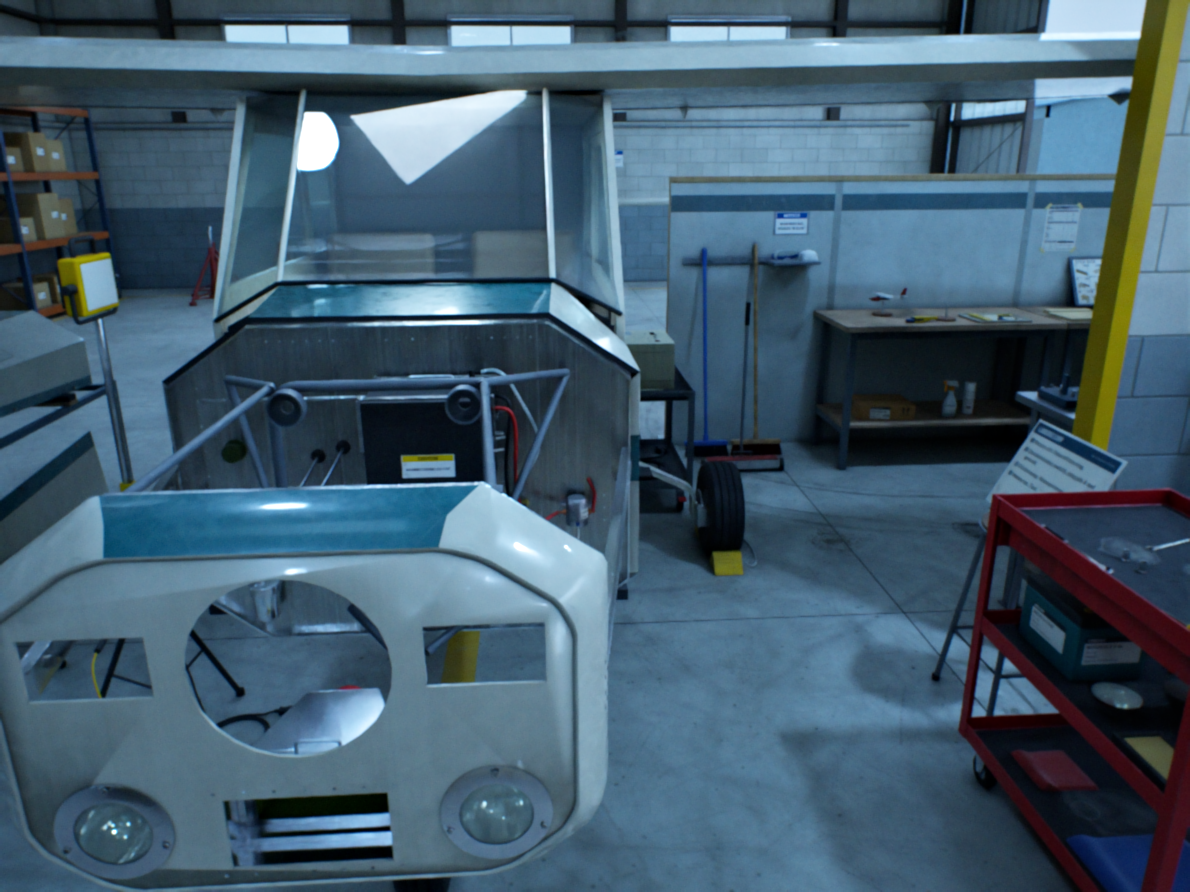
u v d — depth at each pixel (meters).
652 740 2.768
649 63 2.577
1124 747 1.911
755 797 2.514
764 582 3.819
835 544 4.197
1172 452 2.913
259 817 1.235
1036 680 2.172
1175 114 2.574
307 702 1.312
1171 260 2.710
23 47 2.493
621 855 2.305
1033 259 5.498
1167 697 2.054
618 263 2.452
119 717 1.063
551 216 2.397
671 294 5.417
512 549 1.047
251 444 1.875
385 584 1.032
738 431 5.722
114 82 2.538
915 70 2.641
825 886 2.201
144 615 1.024
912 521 4.465
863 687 3.043
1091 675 2.187
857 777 2.594
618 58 2.585
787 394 5.666
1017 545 2.297
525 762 1.121
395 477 1.816
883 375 5.669
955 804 2.481
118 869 1.126
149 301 12.247
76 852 1.114
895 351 5.625
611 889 2.197
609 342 2.135
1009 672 3.127
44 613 1.015
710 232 5.316
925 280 5.494
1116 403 2.845
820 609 3.582
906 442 5.746
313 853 1.175
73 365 3.843
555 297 2.188
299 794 1.114
